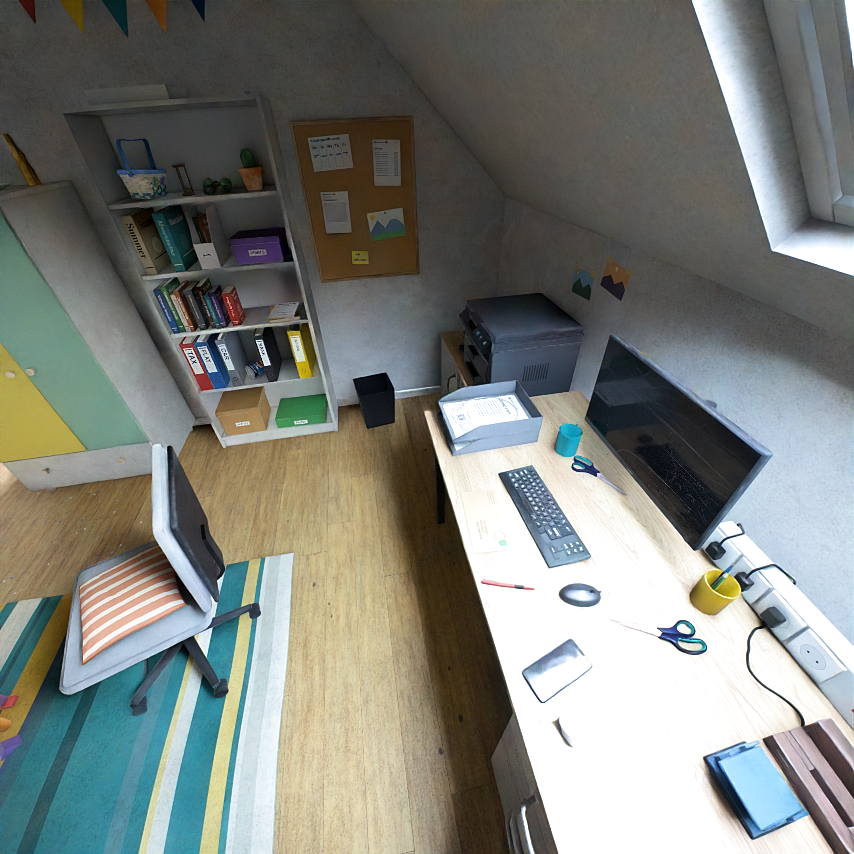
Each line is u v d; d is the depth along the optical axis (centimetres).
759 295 84.2
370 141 190.0
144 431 211.0
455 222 223.1
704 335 102.1
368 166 196.7
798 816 57.9
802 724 70.8
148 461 222.1
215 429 245.6
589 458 132.7
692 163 68.4
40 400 186.2
